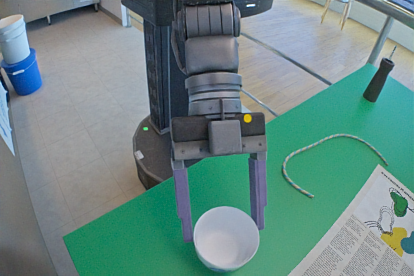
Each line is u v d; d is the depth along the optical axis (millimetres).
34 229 829
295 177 441
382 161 487
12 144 1092
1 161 800
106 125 1598
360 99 654
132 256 319
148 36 922
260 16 3430
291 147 494
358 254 338
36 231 841
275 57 2492
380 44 865
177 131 272
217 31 274
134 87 1915
